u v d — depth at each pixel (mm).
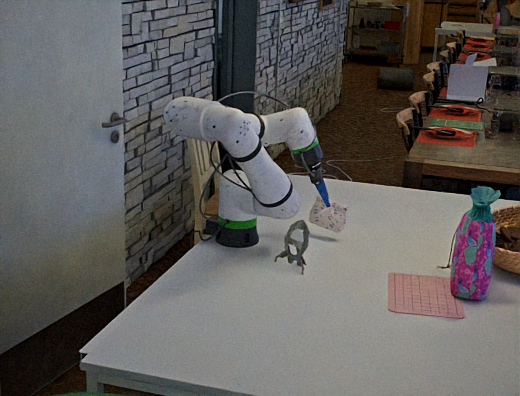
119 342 2084
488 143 4212
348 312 2309
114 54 3246
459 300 2412
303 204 3262
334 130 7926
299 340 2133
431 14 14252
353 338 2156
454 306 2370
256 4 5703
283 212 2628
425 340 2161
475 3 16327
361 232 2967
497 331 2230
